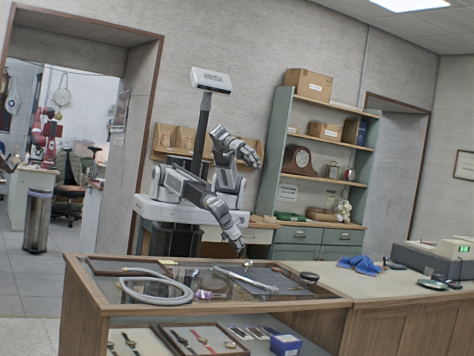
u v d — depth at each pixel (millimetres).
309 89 4026
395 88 4861
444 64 5086
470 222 4642
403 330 2158
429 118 5175
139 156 3644
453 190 4860
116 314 1440
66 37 3914
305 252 4145
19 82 7655
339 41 4417
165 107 3679
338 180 4451
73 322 1744
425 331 2259
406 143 5406
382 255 5536
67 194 6375
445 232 4889
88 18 3283
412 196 5259
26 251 4942
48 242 5485
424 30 4359
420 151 5224
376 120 4478
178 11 3616
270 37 4047
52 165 5973
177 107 3727
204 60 3782
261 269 2205
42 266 4579
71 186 6598
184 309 1555
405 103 4949
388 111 5683
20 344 2912
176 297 1597
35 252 4955
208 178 3944
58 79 7190
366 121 4589
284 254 4035
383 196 5626
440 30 4240
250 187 4153
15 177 5821
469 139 4746
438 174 5045
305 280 1981
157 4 3527
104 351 1450
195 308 1575
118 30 3442
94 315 1511
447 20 3905
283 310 1760
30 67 7708
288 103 3944
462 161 4793
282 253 4023
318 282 2155
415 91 5020
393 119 5605
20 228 5684
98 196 4476
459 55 4921
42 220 4961
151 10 3512
